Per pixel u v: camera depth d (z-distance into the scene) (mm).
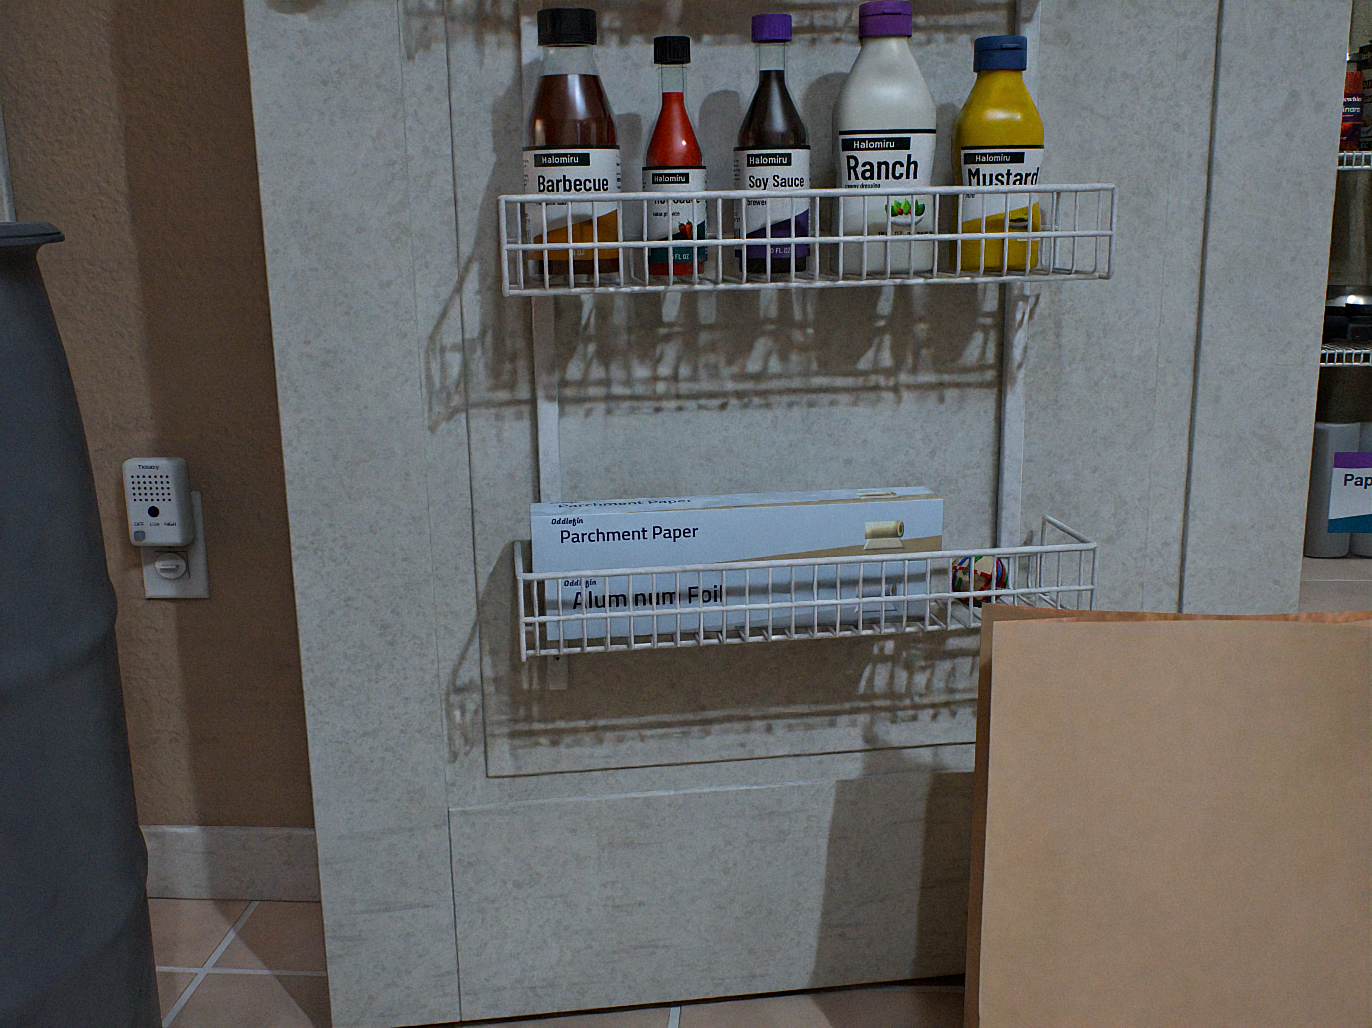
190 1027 1253
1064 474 1194
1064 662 1012
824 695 1211
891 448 1167
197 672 1433
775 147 1002
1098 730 1012
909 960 1280
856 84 1015
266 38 1026
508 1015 1237
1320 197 1165
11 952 838
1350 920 1001
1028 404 1175
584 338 1111
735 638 1081
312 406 1092
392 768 1169
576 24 973
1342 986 1007
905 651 1212
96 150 1315
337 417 1096
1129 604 1231
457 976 1222
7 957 836
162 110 1301
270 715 1438
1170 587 1237
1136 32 1115
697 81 1078
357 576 1128
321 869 1182
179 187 1317
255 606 1411
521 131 1068
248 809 1466
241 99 1293
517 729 1180
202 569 1400
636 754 1200
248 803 1464
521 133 1069
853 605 1092
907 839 1251
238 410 1364
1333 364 2547
